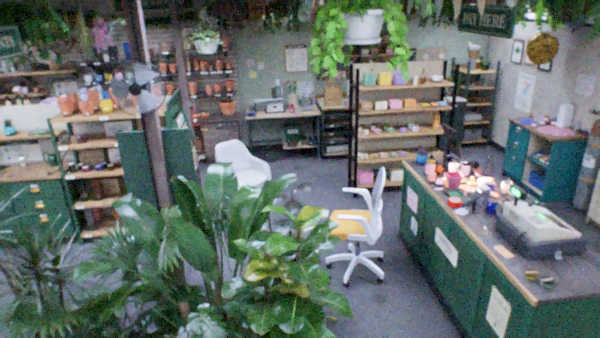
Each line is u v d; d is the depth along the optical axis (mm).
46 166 4558
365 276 3980
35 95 6339
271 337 2105
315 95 7124
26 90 6381
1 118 4429
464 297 3147
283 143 7055
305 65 6901
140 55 2825
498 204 3300
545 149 5447
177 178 2541
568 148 4961
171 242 2707
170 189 3315
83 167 4408
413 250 4179
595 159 4730
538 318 2328
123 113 4227
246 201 2712
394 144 5712
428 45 7004
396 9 1832
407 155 5511
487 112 7320
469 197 3181
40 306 2346
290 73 6933
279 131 7301
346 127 6926
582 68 5057
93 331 2381
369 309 3555
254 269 2045
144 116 2989
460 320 3225
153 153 3102
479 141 7145
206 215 2674
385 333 3292
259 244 2081
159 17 6355
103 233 4626
